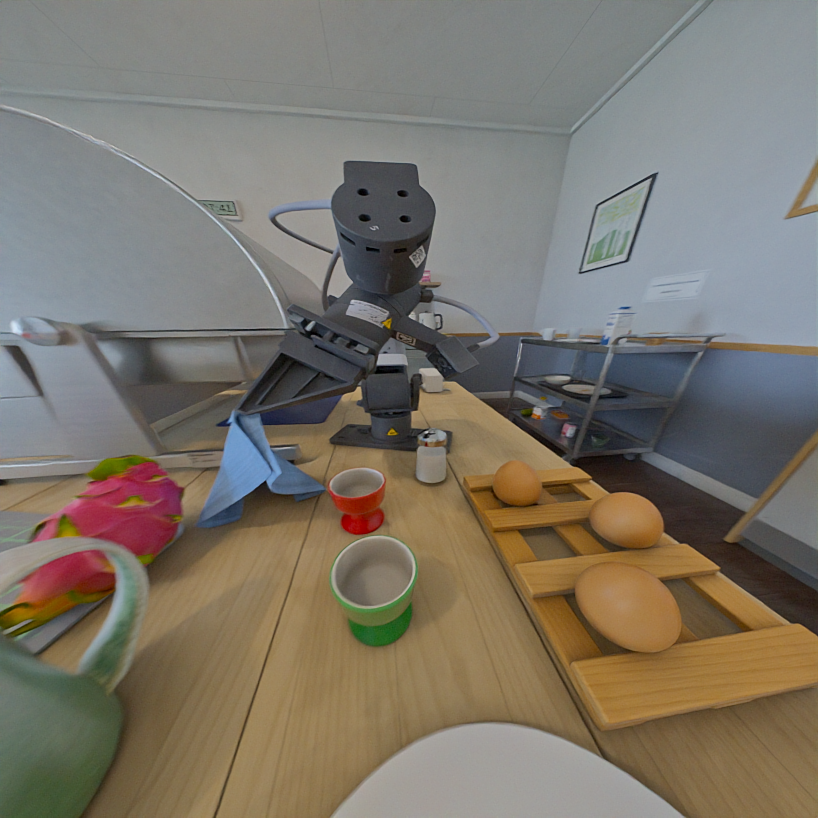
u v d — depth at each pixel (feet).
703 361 4.038
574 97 5.238
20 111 0.630
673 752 0.375
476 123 5.830
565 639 0.461
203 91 5.010
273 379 0.712
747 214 3.447
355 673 0.463
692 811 0.330
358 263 0.553
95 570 0.539
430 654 0.489
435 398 2.159
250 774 0.360
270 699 0.432
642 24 3.963
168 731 0.400
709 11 3.655
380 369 1.268
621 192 5.044
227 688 0.446
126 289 0.825
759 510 2.863
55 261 0.772
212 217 0.765
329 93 5.084
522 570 0.568
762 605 0.566
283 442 1.380
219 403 2.088
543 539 0.745
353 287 0.715
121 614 0.450
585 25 3.968
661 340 3.956
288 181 5.989
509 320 8.131
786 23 3.018
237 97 5.150
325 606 0.574
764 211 3.298
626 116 4.900
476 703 0.425
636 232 4.832
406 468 1.119
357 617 0.431
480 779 0.330
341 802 0.339
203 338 0.993
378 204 0.485
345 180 0.489
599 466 4.870
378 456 1.223
